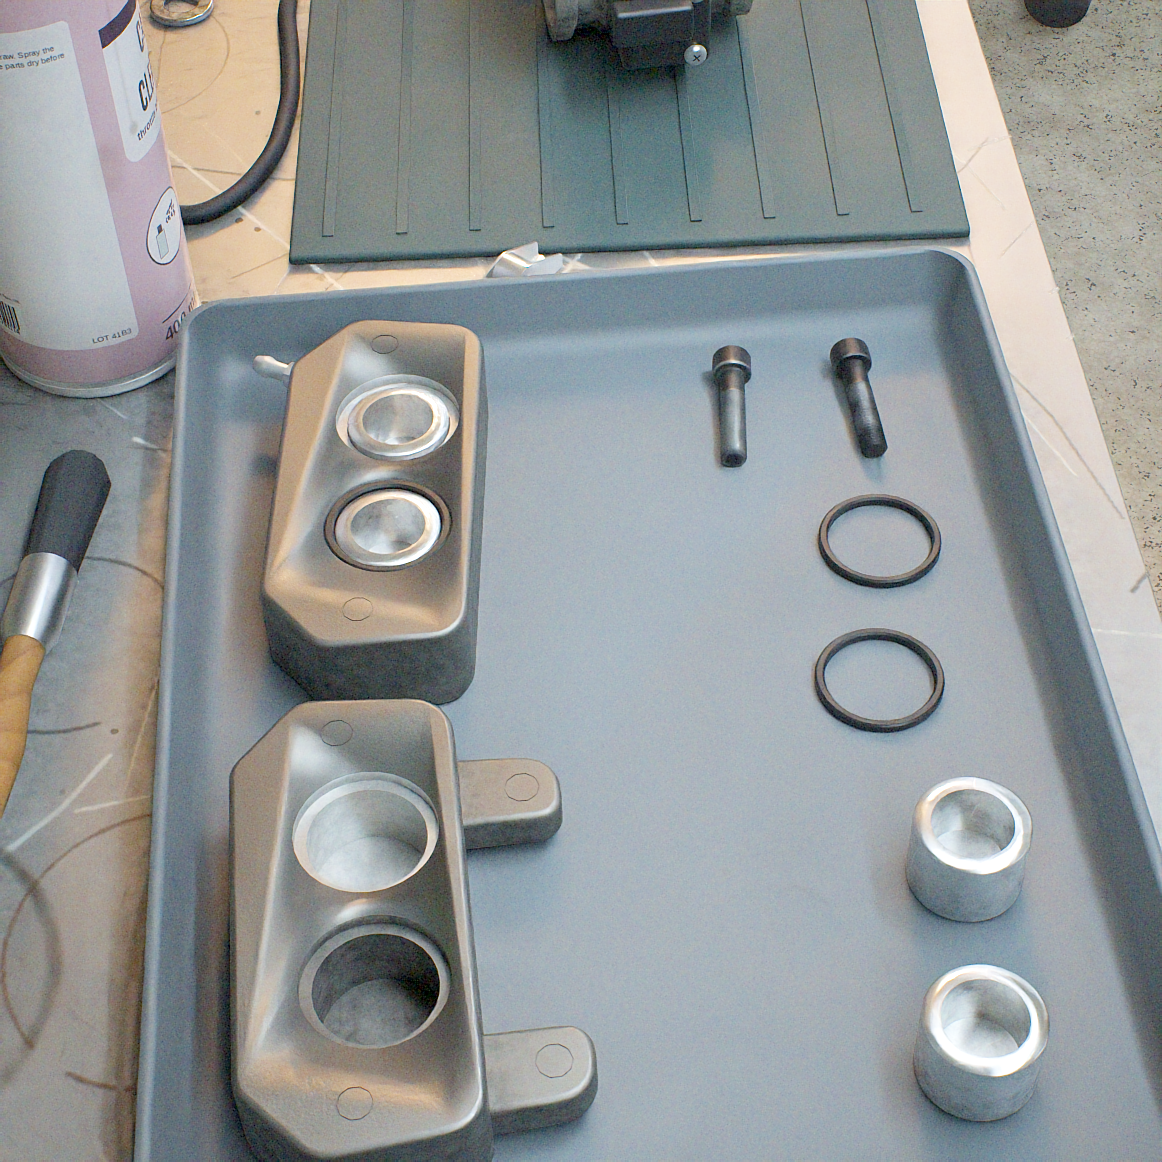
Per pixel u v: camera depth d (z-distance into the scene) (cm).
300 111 80.2
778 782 58.9
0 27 59.8
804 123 78.3
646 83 80.1
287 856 54.1
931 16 83.1
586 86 80.1
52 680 62.4
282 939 52.5
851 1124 52.1
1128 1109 52.2
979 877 54.2
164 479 67.7
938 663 61.1
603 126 78.4
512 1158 51.8
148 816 59.2
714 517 65.5
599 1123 52.3
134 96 63.8
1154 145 222.8
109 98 62.9
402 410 65.6
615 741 60.0
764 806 58.4
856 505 65.4
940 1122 52.1
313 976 52.2
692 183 76.0
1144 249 212.0
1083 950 55.2
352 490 62.4
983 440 66.7
